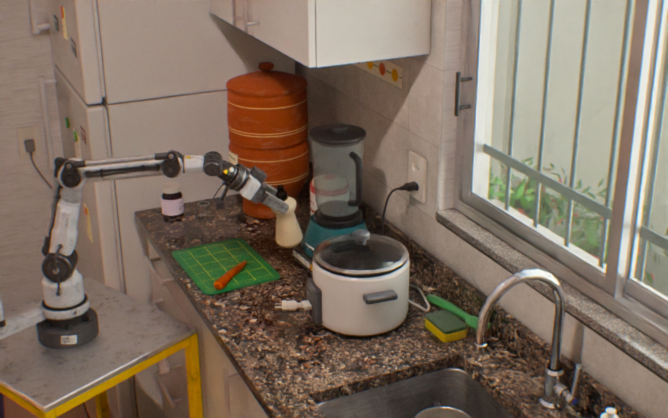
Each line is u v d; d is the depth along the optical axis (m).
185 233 2.818
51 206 2.435
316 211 2.553
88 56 2.804
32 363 2.383
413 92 2.467
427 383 2.165
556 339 1.928
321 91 3.022
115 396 3.273
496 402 2.058
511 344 2.187
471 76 2.301
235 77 2.866
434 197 2.455
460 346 2.208
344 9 2.214
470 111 2.331
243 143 2.808
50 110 3.464
